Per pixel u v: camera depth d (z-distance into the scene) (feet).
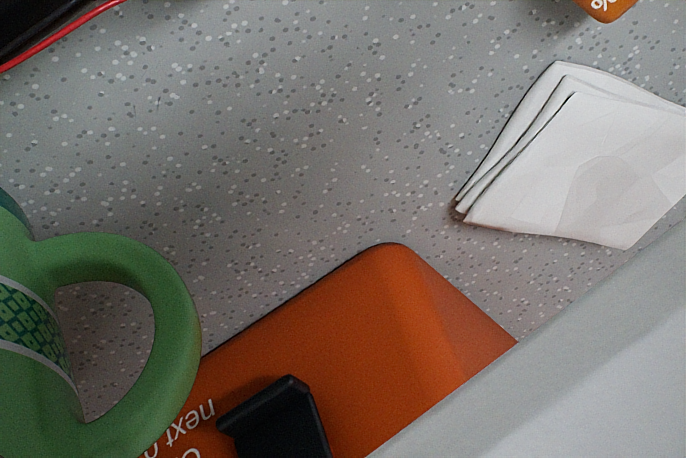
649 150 1.355
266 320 1.426
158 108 1.155
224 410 1.399
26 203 1.196
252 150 1.235
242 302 1.414
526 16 1.211
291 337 1.394
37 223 1.221
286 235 1.349
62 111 1.124
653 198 1.421
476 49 1.224
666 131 1.336
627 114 1.301
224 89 1.163
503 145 1.322
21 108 1.107
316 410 1.297
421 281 1.366
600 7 1.118
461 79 1.249
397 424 1.269
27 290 1.074
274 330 1.411
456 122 1.295
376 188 1.336
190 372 1.038
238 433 1.327
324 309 1.386
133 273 1.088
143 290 1.083
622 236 1.461
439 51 1.211
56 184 1.189
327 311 1.382
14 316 1.029
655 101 1.347
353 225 1.371
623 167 1.365
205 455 1.385
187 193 1.253
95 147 1.169
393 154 1.303
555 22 1.229
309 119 1.227
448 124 1.294
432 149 1.316
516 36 1.227
